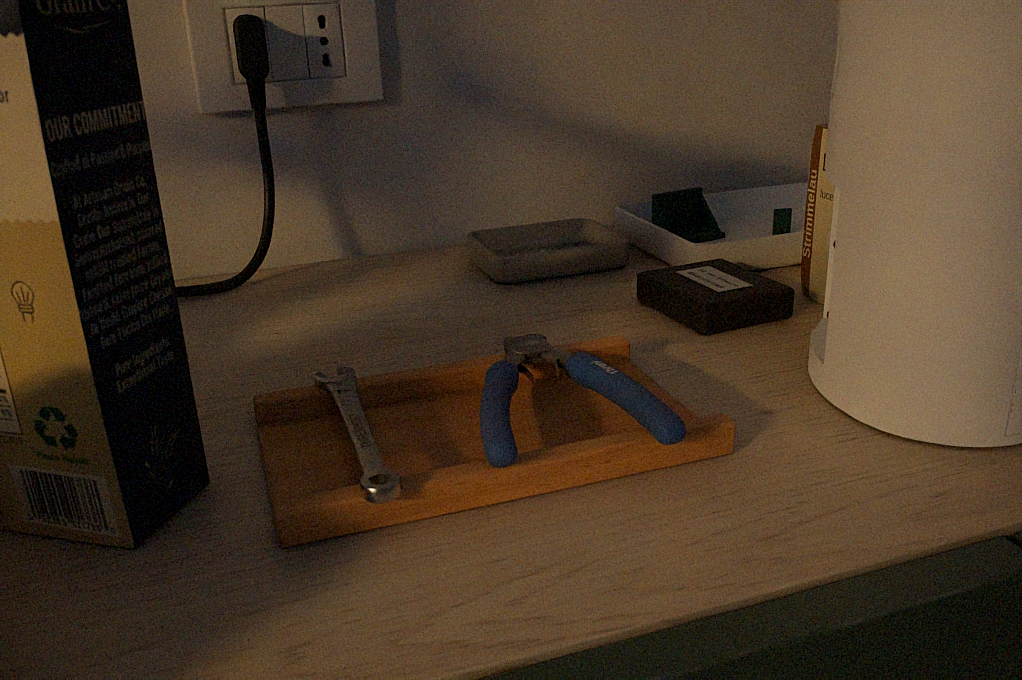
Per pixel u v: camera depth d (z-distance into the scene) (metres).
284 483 0.329
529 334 0.424
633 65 0.651
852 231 0.349
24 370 0.280
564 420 0.368
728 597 0.266
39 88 0.246
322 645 0.253
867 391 0.356
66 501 0.297
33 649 0.255
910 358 0.338
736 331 0.463
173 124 0.566
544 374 0.410
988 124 0.299
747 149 0.704
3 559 0.297
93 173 0.268
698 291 0.470
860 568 0.278
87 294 0.269
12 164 0.254
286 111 0.585
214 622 0.264
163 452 0.309
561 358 0.387
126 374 0.288
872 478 0.324
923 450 0.342
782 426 0.364
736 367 0.421
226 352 0.462
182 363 0.316
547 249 0.582
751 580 0.273
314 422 0.375
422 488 0.306
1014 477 0.321
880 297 0.341
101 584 0.282
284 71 0.569
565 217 0.674
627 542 0.294
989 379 0.329
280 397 0.375
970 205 0.310
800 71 0.696
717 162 0.699
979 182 0.306
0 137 0.252
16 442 0.293
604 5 0.629
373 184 0.619
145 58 0.549
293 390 0.381
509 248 0.607
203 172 0.581
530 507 0.315
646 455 0.331
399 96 0.605
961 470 0.327
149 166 0.292
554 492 0.324
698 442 0.337
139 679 0.242
